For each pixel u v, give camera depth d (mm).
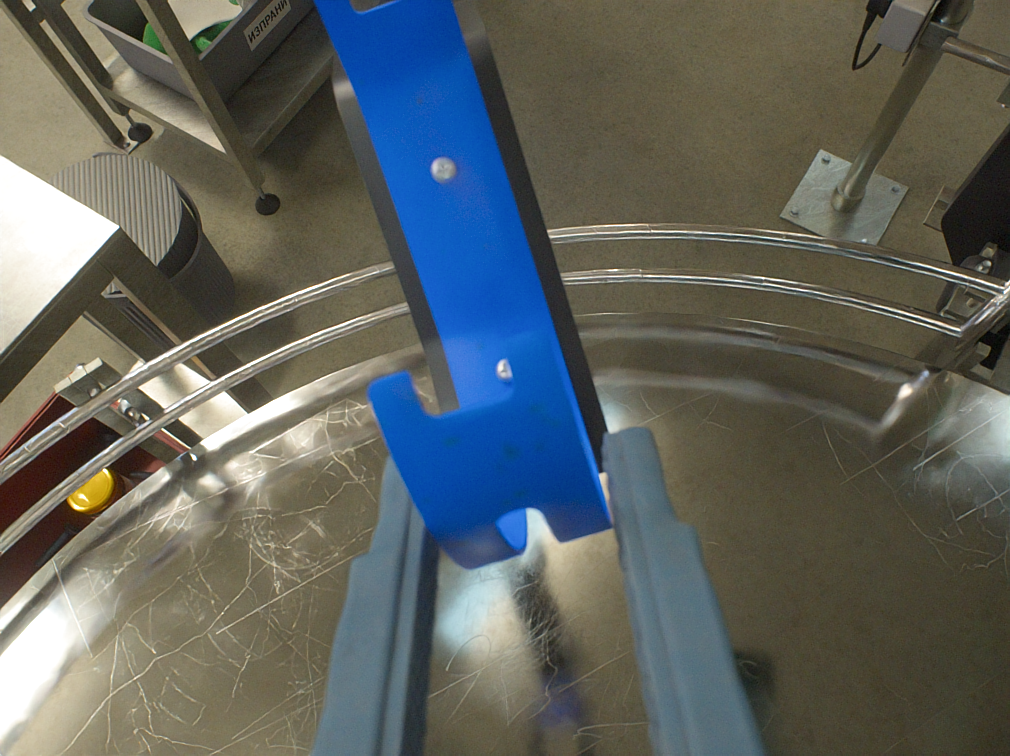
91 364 476
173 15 1219
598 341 573
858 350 559
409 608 151
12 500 1107
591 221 1603
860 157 1446
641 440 184
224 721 493
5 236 636
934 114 1650
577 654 495
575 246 1584
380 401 152
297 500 542
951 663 482
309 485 546
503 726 482
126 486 1119
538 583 512
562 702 485
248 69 1554
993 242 669
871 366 554
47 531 1157
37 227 637
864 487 523
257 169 1555
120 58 1608
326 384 573
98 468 524
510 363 150
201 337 490
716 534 518
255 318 495
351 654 142
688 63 1737
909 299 1499
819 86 1694
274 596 519
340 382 573
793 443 537
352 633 146
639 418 550
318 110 1748
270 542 532
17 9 1424
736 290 1527
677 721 125
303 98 1569
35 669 511
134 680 505
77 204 643
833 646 489
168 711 497
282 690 497
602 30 1786
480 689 491
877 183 1588
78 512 1165
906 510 516
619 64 1748
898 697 476
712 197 1608
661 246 1572
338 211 1647
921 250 1536
